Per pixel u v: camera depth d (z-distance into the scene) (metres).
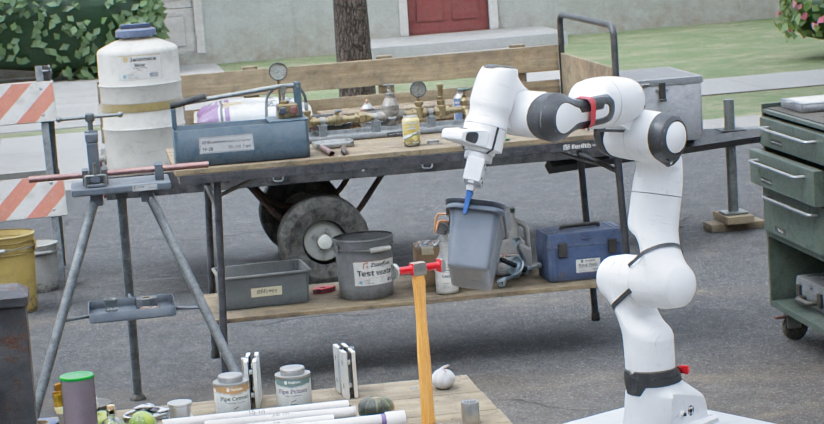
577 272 8.495
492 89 4.400
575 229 8.537
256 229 12.163
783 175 7.821
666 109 10.626
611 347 8.512
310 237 10.227
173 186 10.026
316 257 10.250
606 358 8.326
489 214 4.425
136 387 8.157
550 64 11.383
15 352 2.587
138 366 8.112
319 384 8.228
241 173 8.042
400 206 12.647
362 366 8.485
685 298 4.737
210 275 8.777
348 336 9.073
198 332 9.383
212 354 8.822
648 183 4.786
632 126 4.725
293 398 4.532
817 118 7.866
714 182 12.710
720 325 8.778
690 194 12.314
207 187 8.640
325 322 9.401
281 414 4.397
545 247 8.482
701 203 11.960
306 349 8.874
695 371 8.013
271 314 8.249
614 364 8.216
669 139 4.683
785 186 7.941
